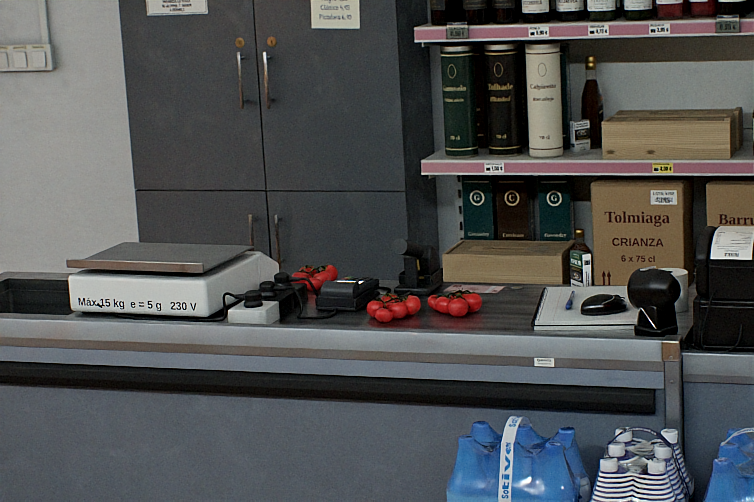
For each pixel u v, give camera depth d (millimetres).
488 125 5056
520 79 5147
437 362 3605
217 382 3768
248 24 5260
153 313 3890
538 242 5211
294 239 5364
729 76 5047
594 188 4927
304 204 5328
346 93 5206
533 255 5030
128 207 5866
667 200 4866
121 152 5830
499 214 5257
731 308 3461
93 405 3907
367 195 5254
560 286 3979
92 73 5802
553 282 5022
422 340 3611
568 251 5083
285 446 3772
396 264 5272
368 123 5204
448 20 4995
